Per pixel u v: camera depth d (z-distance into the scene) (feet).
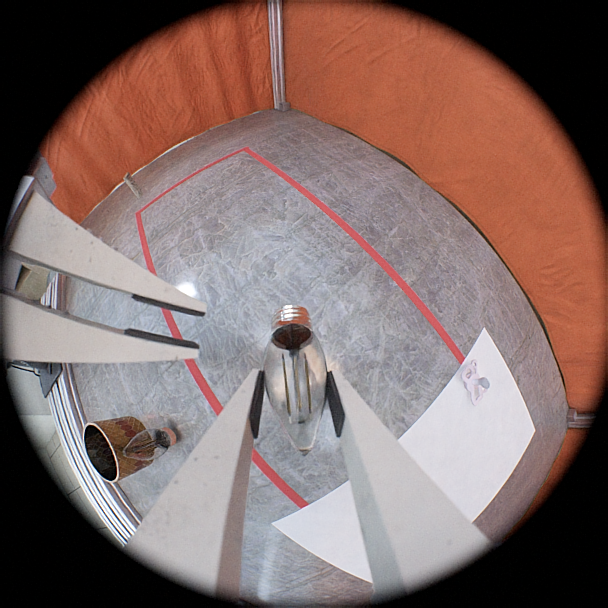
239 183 1.031
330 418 0.648
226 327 0.751
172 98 0.858
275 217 0.934
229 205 0.967
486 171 0.703
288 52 0.880
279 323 0.365
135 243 0.895
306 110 1.425
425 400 0.663
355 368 0.710
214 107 1.199
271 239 0.889
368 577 0.302
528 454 0.477
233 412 0.211
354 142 1.238
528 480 0.391
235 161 1.122
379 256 0.870
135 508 0.392
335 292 0.808
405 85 0.662
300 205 0.964
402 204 1.000
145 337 0.191
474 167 0.749
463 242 0.935
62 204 0.726
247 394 0.249
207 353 0.714
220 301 0.786
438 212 1.002
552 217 0.451
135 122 0.804
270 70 1.080
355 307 0.789
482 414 0.619
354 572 0.331
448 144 0.764
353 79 0.858
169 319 0.753
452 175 0.904
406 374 0.701
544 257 0.607
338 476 0.566
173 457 0.553
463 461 0.546
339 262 0.854
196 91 0.944
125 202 1.042
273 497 0.527
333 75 0.895
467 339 0.746
